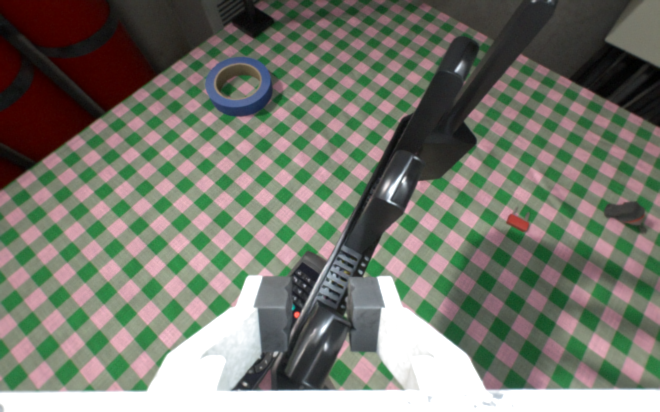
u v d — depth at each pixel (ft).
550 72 1.841
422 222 1.475
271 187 1.538
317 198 1.517
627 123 1.705
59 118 3.334
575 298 1.348
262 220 1.471
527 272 1.389
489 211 1.499
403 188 0.317
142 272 1.374
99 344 1.262
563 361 1.254
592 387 1.220
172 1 3.798
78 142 1.626
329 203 1.508
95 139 1.634
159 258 1.398
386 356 0.289
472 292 1.354
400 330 0.262
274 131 1.664
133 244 1.421
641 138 1.668
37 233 1.437
